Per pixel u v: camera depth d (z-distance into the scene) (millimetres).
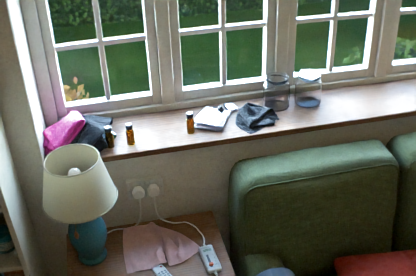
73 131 1969
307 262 2107
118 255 2032
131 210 2177
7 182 1748
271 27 2178
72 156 1895
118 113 2215
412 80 2437
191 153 2089
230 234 2245
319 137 2190
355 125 2200
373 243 2159
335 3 2191
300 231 2049
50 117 2153
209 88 2270
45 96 2097
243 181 1993
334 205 2041
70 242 1936
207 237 2106
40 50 1990
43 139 2045
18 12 1818
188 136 2079
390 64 2412
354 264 2046
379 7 2236
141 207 2180
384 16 2245
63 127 2021
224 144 2101
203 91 2272
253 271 2016
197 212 2262
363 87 2387
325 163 2037
